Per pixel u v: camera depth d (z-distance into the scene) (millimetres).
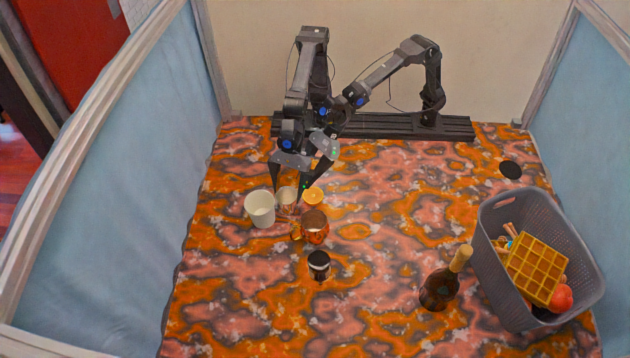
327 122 1049
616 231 869
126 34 2364
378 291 1030
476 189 1252
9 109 1622
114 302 728
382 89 1620
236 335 953
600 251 940
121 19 2271
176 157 1075
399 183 1278
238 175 1319
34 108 1731
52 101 1733
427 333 943
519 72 1473
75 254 610
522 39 1342
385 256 1102
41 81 1624
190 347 927
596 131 976
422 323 962
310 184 1152
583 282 843
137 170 852
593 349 854
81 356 328
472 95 1604
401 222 1177
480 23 1313
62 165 514
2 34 1358
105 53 2139
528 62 1426
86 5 1859
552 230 954
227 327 967
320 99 1311
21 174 2519
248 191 1272
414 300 1007
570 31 1051
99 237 689
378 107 1706
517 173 1290
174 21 998
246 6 1325
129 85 784
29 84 1626
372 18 1345
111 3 2116
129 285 813
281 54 1500
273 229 1173
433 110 1310
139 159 857
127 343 768
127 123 803
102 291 687
